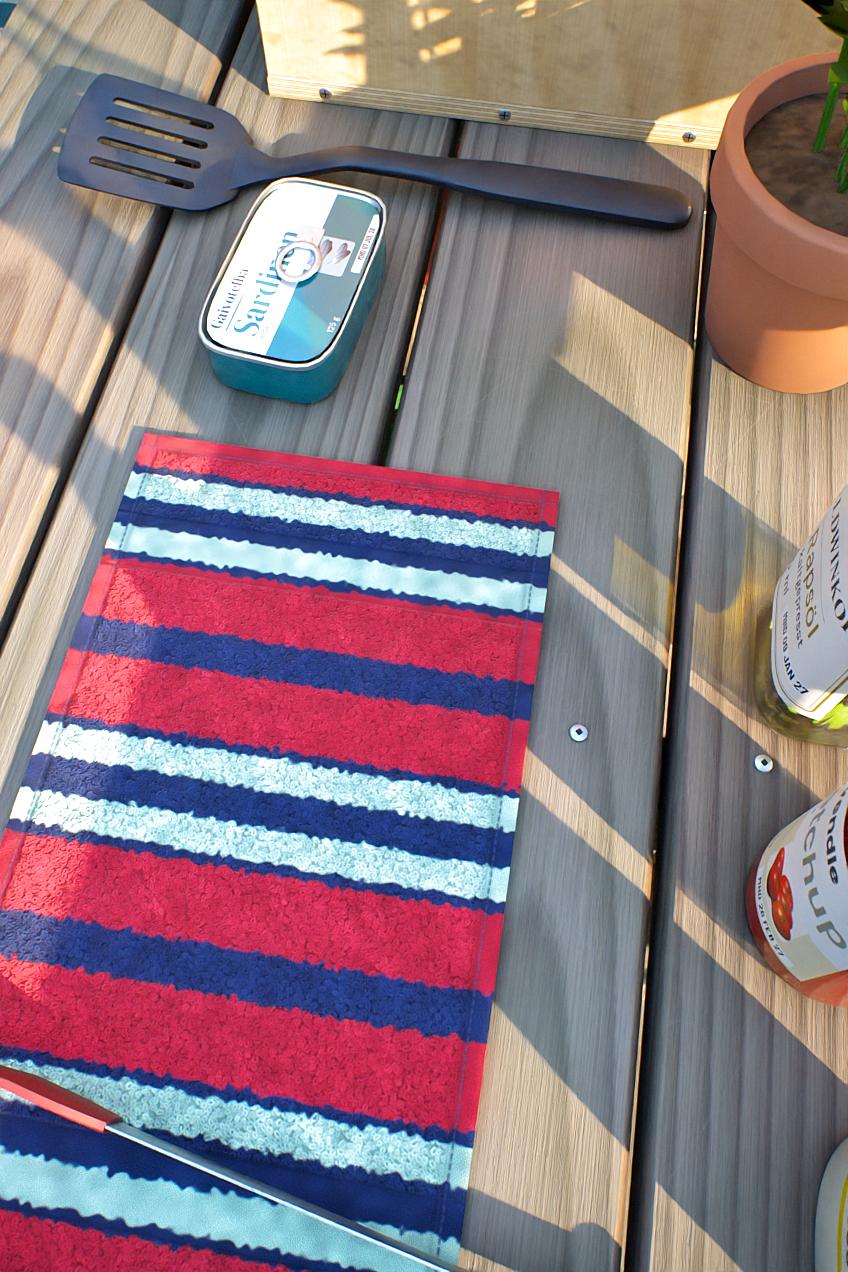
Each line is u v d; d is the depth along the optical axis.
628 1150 0.308
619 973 0.328
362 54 0.479
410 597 0.382
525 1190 0.301
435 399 0.428
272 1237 0.292
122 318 0.453
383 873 0.337
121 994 0.321
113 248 0.465
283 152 0.492
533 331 0.444
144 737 0.358
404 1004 0.320
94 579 0.386
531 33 0.455
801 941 0.290
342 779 0.351
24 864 0.339
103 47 0.526
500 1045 0.318
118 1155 0.301
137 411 0.425
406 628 0.377
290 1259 0.290
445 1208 0.295
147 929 0.330
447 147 0.497
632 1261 0.303
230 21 0.536
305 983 0.322
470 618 0.378
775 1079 0.314
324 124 0.501
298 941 0.328
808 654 0.312
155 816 0.346
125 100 0.484
